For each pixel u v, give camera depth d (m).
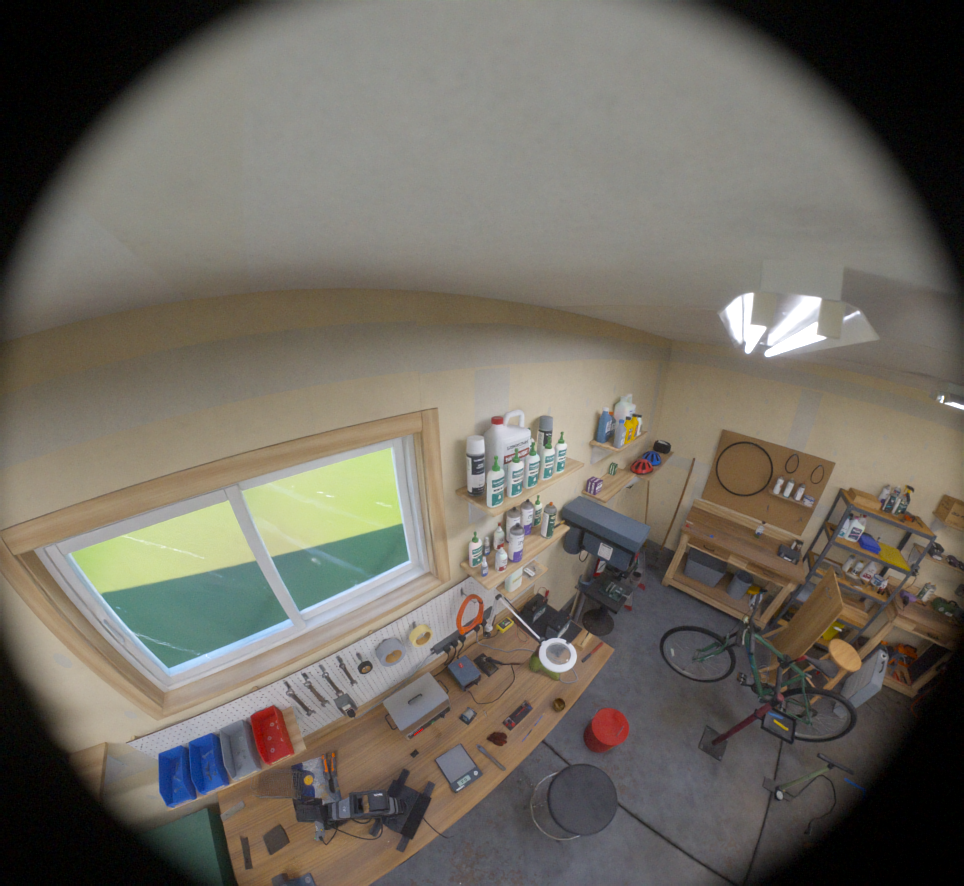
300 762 0.812
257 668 0.689
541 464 1.137
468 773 0.858
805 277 0.211
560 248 0.380
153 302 0.329
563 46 0.060
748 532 2.338
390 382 0.787
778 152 0.082
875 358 0.577
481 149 0.151
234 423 0.537
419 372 0.839
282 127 0.097
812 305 0.241
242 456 0.559
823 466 1.712
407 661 1.190
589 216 0.257
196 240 0.195
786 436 1.970
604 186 0.189
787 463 1.992
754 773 0.947
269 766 0.564
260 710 0.703
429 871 0.759
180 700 0.501
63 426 0.264
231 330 0.474
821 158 0.067
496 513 0.952
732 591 2.310
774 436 2.065
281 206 0.192
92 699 0.301
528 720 1.100
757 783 0.878
